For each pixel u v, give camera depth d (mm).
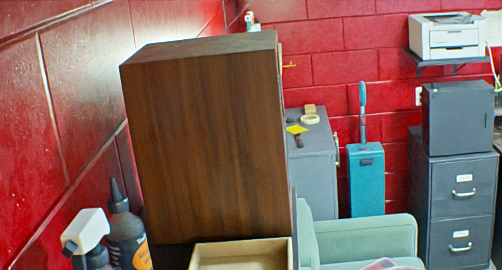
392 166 3476
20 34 565
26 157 563
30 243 552
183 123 770
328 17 3169
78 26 740
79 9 746
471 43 2793
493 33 3137
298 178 2696
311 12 3164
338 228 2560
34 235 564
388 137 3409
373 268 2343
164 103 761
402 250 2562
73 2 724
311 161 2661
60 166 651
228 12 2714
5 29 531
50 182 618
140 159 792
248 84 746
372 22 3164
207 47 792
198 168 793
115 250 674
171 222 826
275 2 3154
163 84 751
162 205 817
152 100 760
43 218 590
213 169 792
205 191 805
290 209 810
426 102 2783
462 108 2713
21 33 567
